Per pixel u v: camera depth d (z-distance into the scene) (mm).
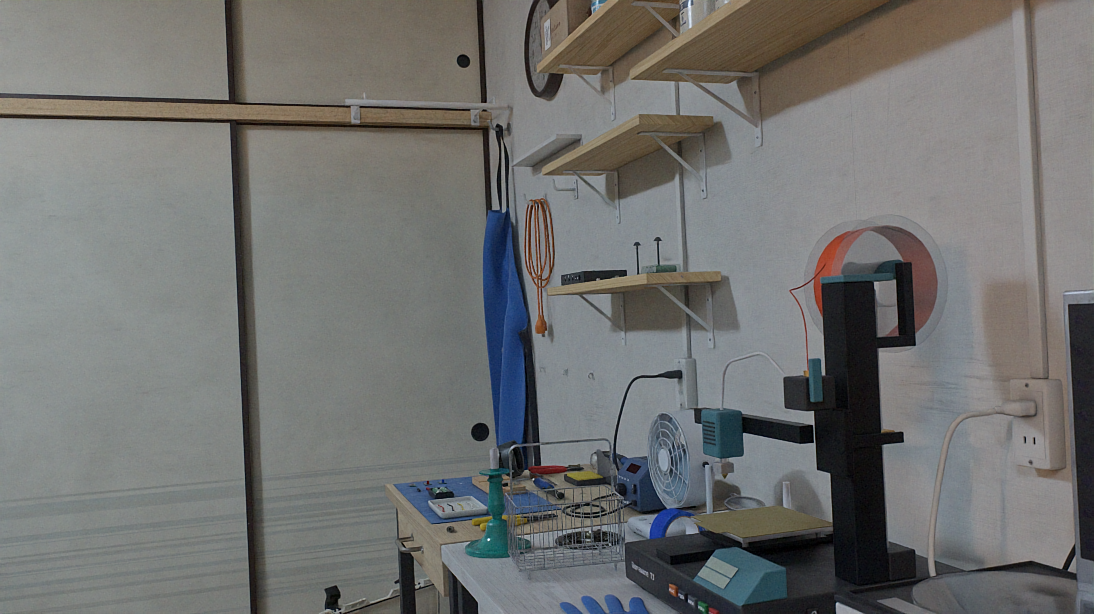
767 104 1517
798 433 999
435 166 3144
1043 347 1003
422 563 1715
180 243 2856
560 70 2139
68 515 2741
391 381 3080
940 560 1177
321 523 2998
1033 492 1032
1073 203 967
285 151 2989
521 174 2853
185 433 2848
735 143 1619
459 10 3183
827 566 1040
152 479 2816
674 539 1196
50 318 2738
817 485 1426
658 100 1907
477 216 3186
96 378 2773
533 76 2617
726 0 1341
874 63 1259
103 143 2794
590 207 2302
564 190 2379
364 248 3062
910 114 1196
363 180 3066
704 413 1127
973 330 1108
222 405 2884
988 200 1077
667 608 1090
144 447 2811
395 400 3082
